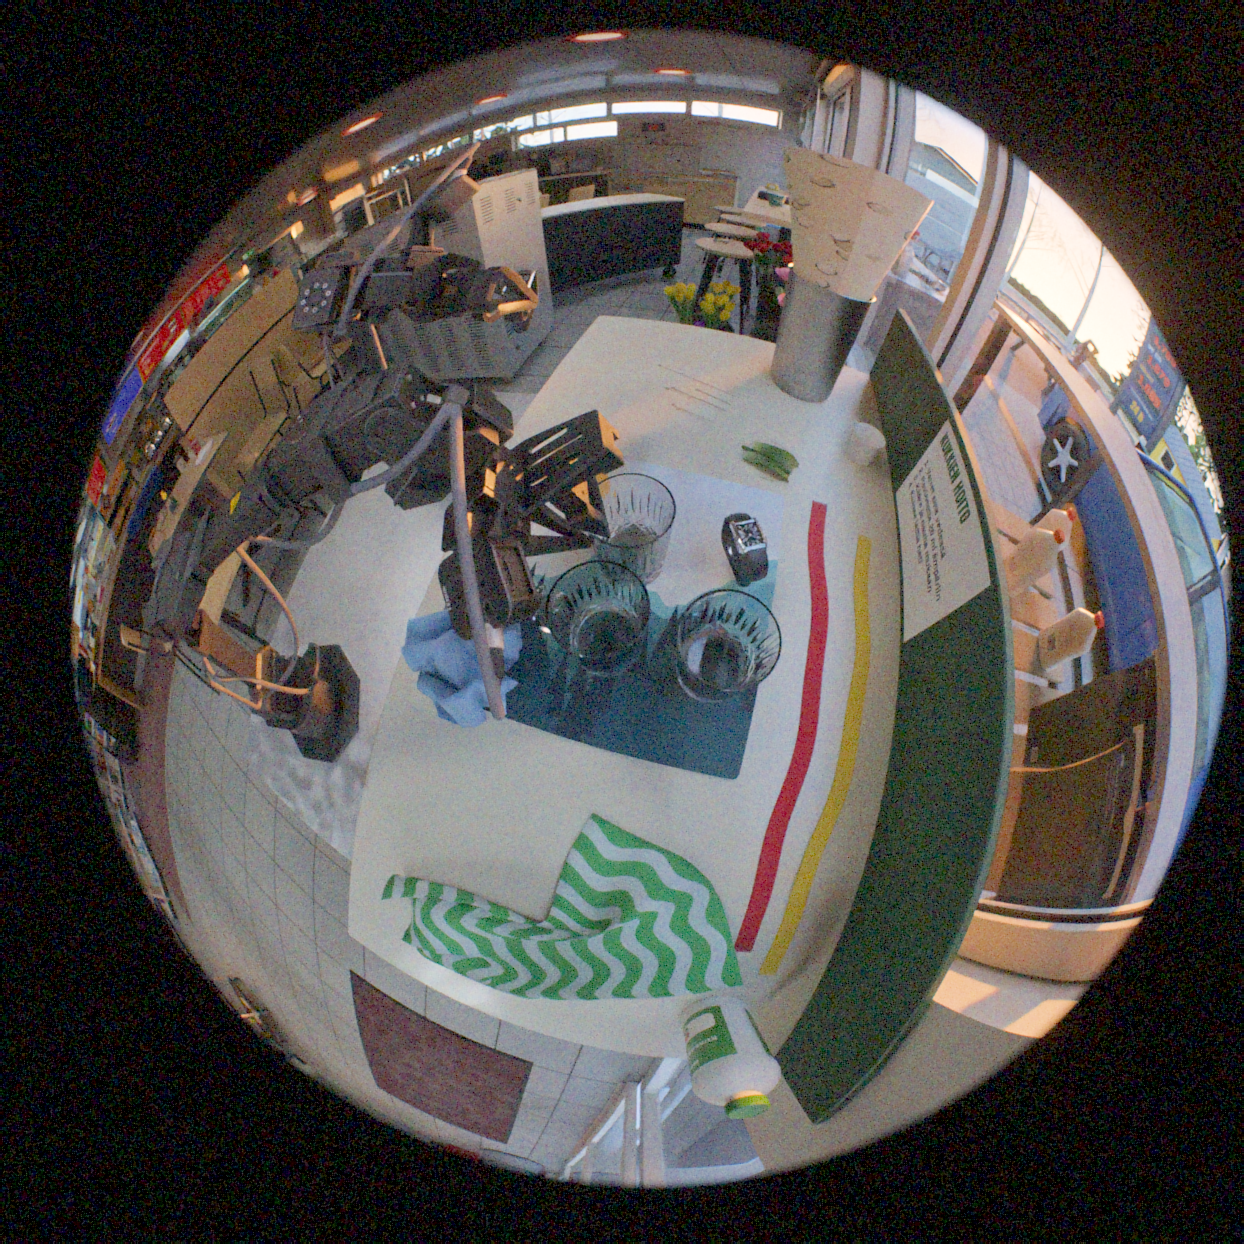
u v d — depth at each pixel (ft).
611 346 1.887
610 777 1.114
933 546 1.131
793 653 1.262
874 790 1.084
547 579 1.331
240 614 4.163
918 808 0.847
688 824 1.063
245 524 0.497
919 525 1.250
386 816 1.015
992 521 0.828
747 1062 0.409
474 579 0.579
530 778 1.104
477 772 1.102
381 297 0.525
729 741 1.144
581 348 1.882
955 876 0.559
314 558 2.007
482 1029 2.233
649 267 6.962
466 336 4.697
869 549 1.416
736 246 4.346
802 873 0.985
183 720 3.199
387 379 0.513
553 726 1.153
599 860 1.000
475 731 1.151
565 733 1.146
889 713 1.182
